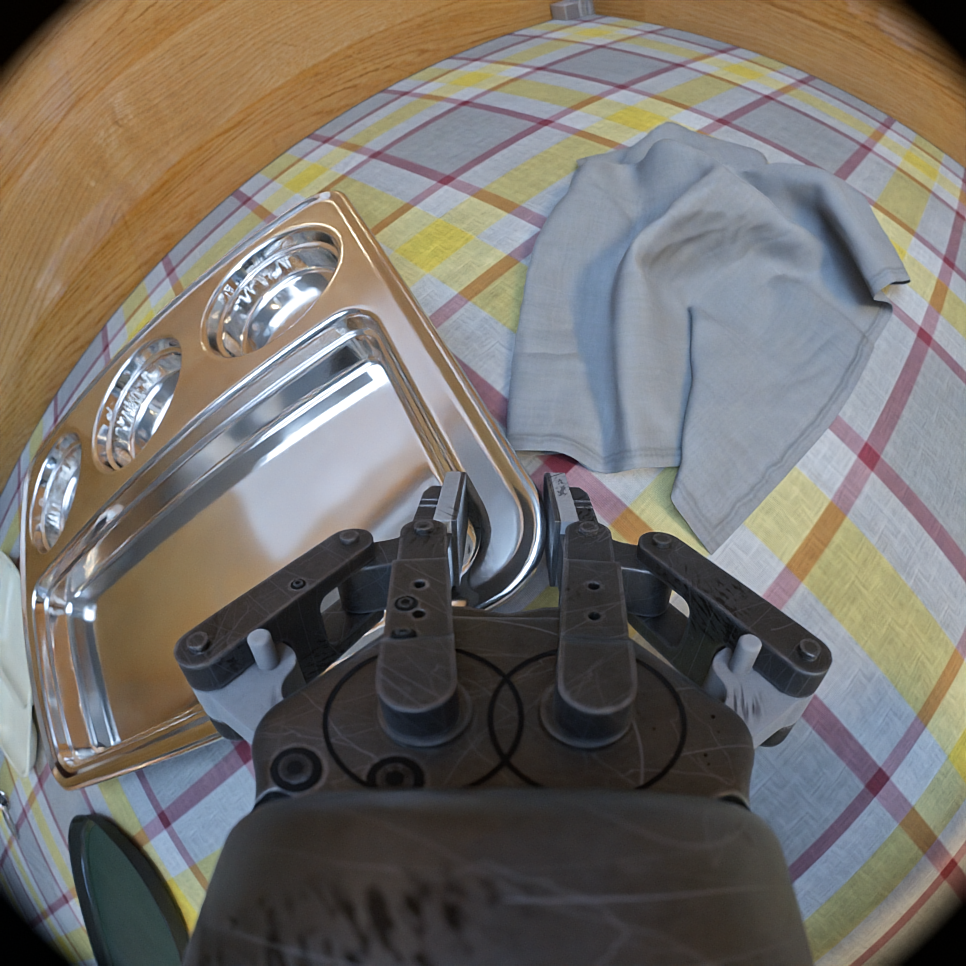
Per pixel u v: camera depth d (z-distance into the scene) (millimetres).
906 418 149
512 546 143
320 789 51
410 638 72
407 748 60
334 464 206
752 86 256
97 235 278
